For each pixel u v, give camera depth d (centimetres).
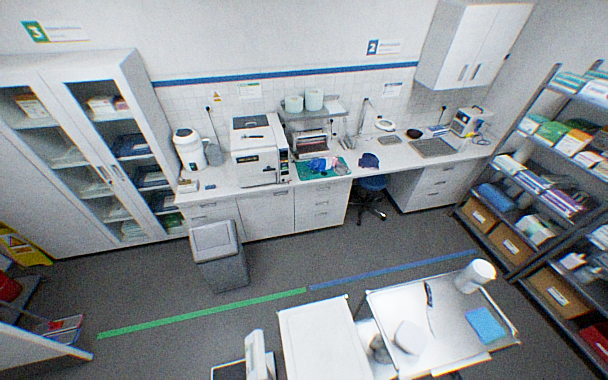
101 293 233.2
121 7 157.6
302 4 178.0
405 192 282.3
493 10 179.3
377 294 148.3
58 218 213.7
